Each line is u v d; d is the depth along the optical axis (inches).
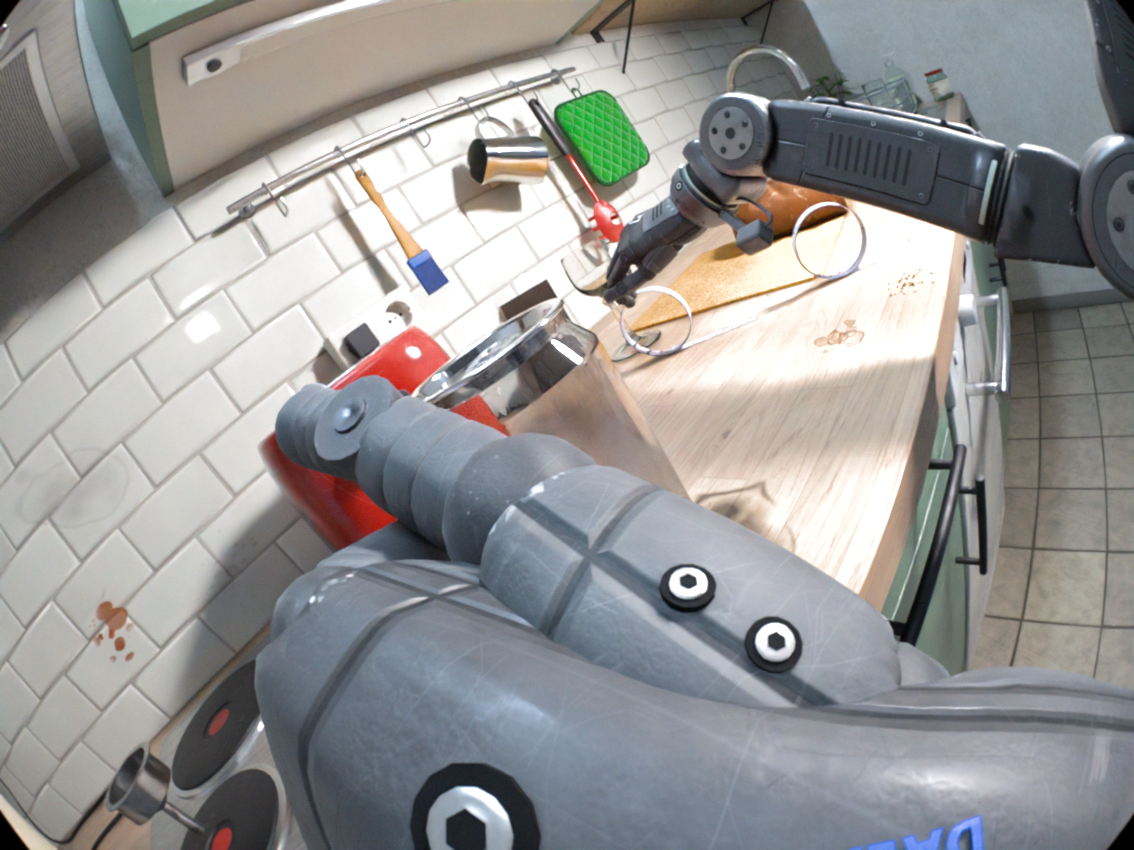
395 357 12.19
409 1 16.97
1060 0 21.97
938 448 16.17
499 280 30.63
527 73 32.27
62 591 15.05
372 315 23.99
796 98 60.34
